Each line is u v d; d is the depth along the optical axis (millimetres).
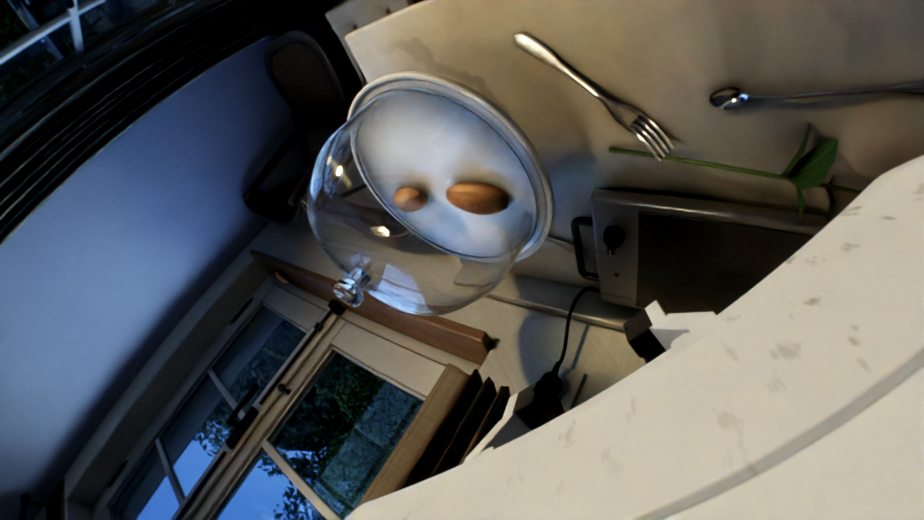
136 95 851
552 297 618
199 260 1248
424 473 415
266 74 1306
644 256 424
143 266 1072
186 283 1217
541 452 69
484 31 343
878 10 131
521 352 603
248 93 1268
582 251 505
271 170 1433
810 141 230
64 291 850
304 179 1064
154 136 1020
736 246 328
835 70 179
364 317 956
